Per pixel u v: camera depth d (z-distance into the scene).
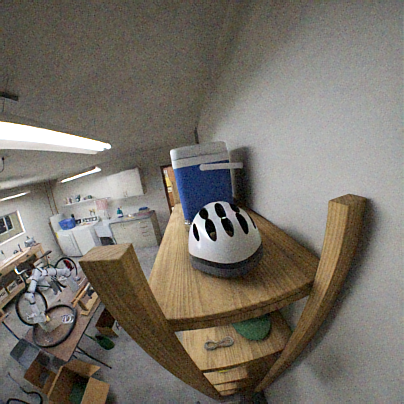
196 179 0.609
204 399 0.532
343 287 0.184
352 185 0.173
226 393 0.534
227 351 0.339
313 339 0.235
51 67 0.339
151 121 1.661
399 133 0.068
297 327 0.239
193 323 0.207
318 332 0.225
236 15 0.287
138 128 1.799
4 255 1.517
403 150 0.068
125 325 0.154
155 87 0.923
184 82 0.934
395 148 0.080
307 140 0.265
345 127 0.160
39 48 0.197
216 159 0.594
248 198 0.730
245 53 0.369
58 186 3.691
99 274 0.132
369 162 0.131
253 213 0.620
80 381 0.485
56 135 0.591
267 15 0.182
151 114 1.441
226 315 0.207
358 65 0.084
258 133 0.485
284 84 0.271
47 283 2.009
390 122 0.077
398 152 0.077
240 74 0.466
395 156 0.083
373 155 0.121
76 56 0.369
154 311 0.167
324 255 0.185
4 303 0.889
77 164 2.834
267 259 0.315
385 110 0.077
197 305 0.228
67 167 2.744
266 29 0.220
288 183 0.376
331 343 0.165
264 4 0.161
